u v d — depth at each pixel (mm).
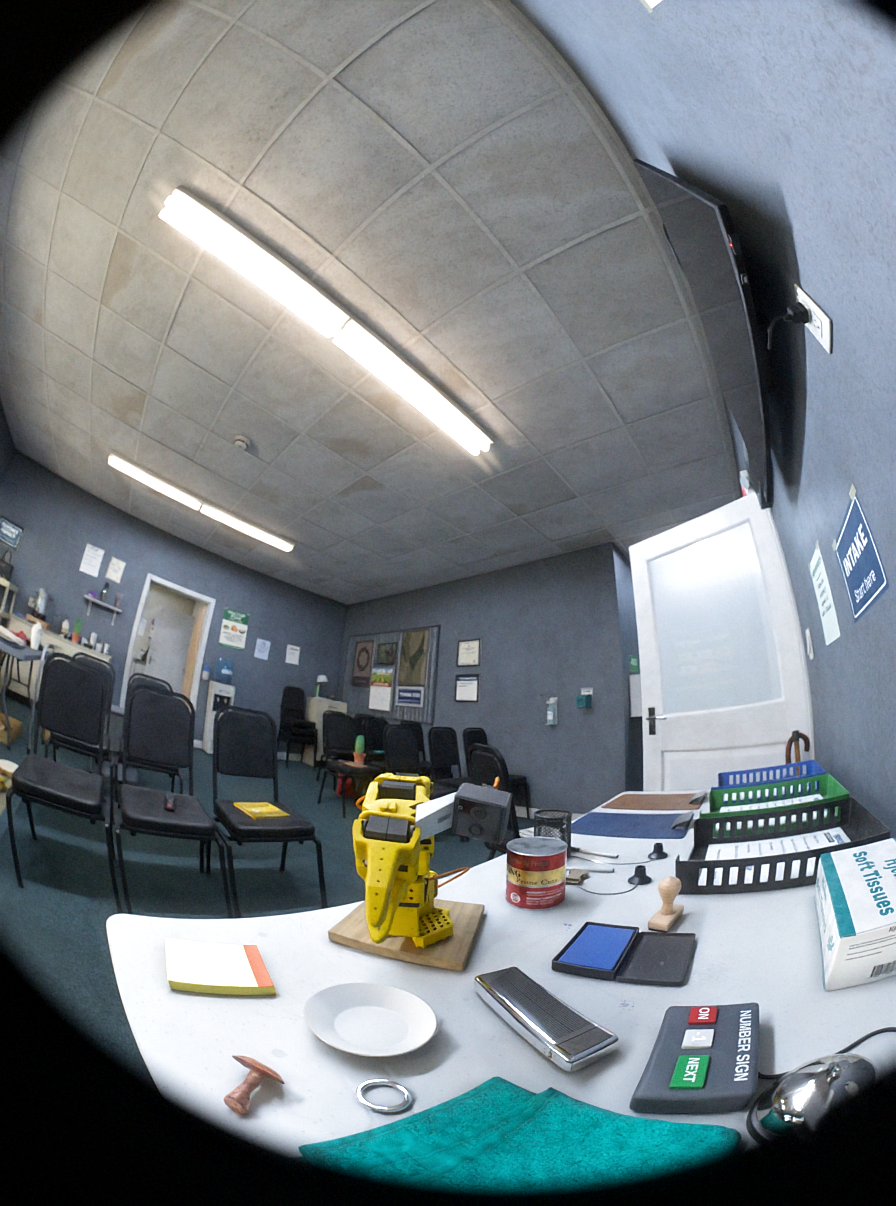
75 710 732
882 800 338
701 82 188
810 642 1036
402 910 255
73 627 2318
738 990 122
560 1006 146
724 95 179
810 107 89
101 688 893
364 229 1142
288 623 5107
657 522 3353
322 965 181
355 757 2994
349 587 5288
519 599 4105
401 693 4554
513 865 418
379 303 1501
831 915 139
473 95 645
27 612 1754
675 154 489
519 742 3411
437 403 2031
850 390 373
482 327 1655
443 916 306
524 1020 129
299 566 4613
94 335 1144
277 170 792
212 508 3129
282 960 166
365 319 1575
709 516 1811
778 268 418
